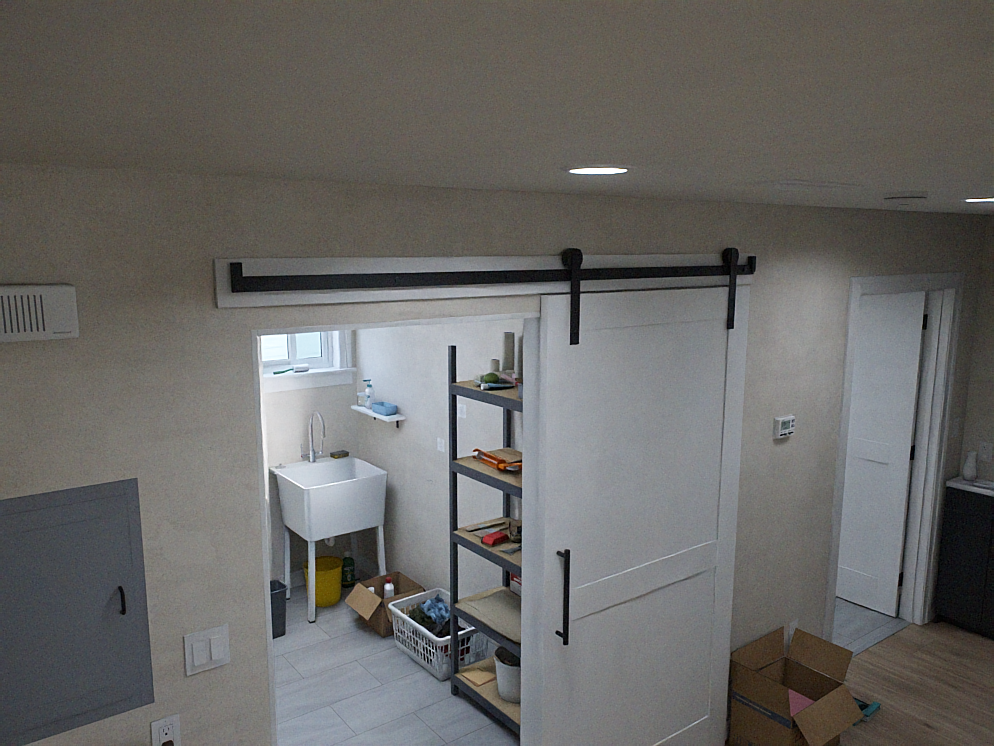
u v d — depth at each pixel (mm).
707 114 1047
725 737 3652
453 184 2254
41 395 1794
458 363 4345
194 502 2036
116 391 1887
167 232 1906
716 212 3120
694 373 3096
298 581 5299
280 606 4573
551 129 1181
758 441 3511
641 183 2213
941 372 4527
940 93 907
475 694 3844
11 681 1835
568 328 2652
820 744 3318
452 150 1444
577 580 2860
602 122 1114
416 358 4702
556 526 2747
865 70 786
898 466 4734
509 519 4034
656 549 3105
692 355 3073
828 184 2166
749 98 933
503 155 1524
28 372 1772
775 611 3789
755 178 2051
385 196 2242
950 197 2893
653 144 1357
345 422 5360
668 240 2976
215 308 1999
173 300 1936
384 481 4918
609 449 2866
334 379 5248
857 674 4228
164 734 2068
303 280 2082
